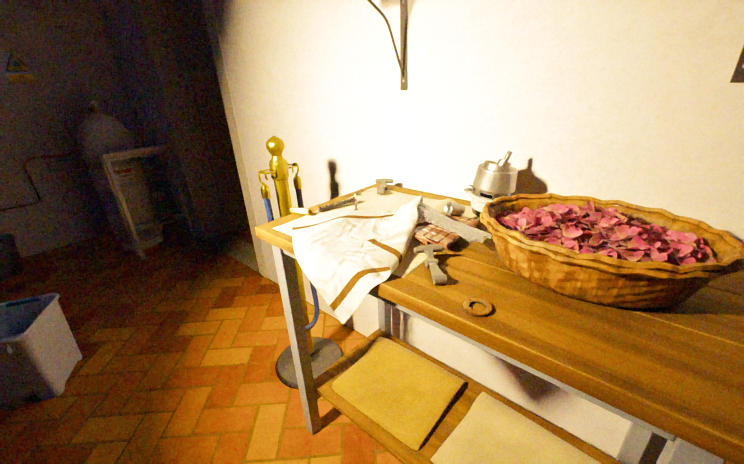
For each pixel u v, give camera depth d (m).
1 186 2.446
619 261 0.447
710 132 0.627
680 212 0.695
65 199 2.726
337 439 1.177
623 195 0.750
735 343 0.440
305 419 1.185
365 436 1.182
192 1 2.270
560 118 0.781
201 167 2.600
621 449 0.870
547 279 0.539
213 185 2.703
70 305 2.004
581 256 0.470
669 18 0.612
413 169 1.111
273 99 1.491
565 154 0.799
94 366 1.546
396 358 1.204
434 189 1.082
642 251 0.481
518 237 0.531
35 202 2.565
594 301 0.513
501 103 0.856
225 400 1.345
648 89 0.664
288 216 0.937
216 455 1.145
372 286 0.613
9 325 1.468
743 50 0.565
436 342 1.321
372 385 1.126
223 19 1.538
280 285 0.949
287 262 0.907
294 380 1.389
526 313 0.514
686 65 0.618
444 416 1.017
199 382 1.434
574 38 0.714
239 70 1.592
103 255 2.600
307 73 1.291
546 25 0.738
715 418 0.348
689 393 0.376
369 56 1.075
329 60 1.194
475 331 0.498
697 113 0.630
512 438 0.936
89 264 2.474
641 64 0.658
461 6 0.841
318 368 1.430
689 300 0.524
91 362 1.570
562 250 0.483
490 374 1.190
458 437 0.951
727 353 0.425
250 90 1.587
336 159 1.348
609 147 0.737
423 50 0.947
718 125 0.617
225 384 1.418
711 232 0.525
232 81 1.665
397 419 1.008
